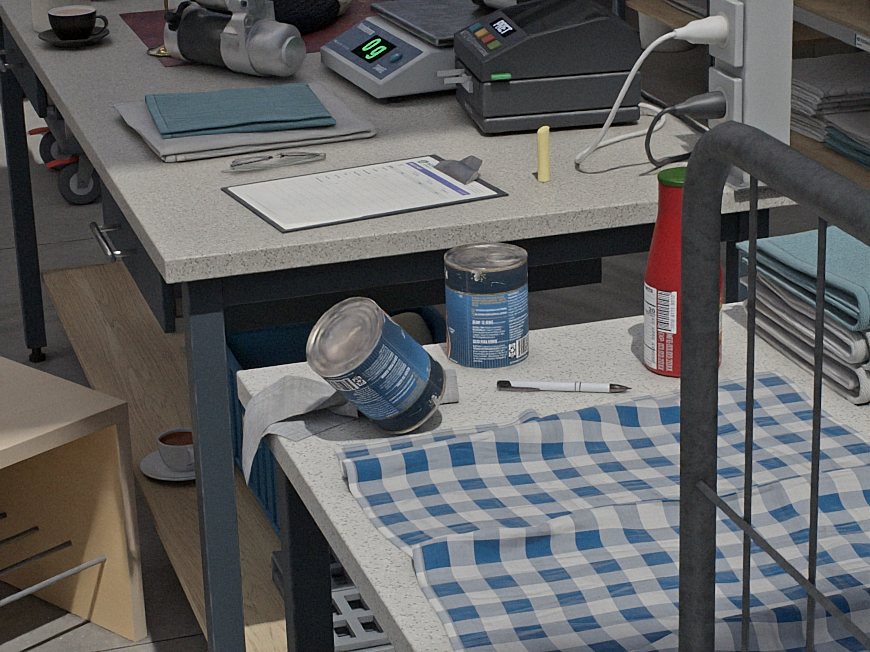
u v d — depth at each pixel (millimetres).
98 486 3622
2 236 5824
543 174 2950
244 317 2971
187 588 3412
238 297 2770
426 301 3043
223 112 3219
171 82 3552
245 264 2723
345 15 3989
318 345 2110
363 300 2109
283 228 2785
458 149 3120
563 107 3176
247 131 3152
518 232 2819
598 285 5303
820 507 1957
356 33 3566
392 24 3544
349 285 2810
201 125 3149
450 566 1865
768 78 2866
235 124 3153
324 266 2791
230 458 2833
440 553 1871
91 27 3821
